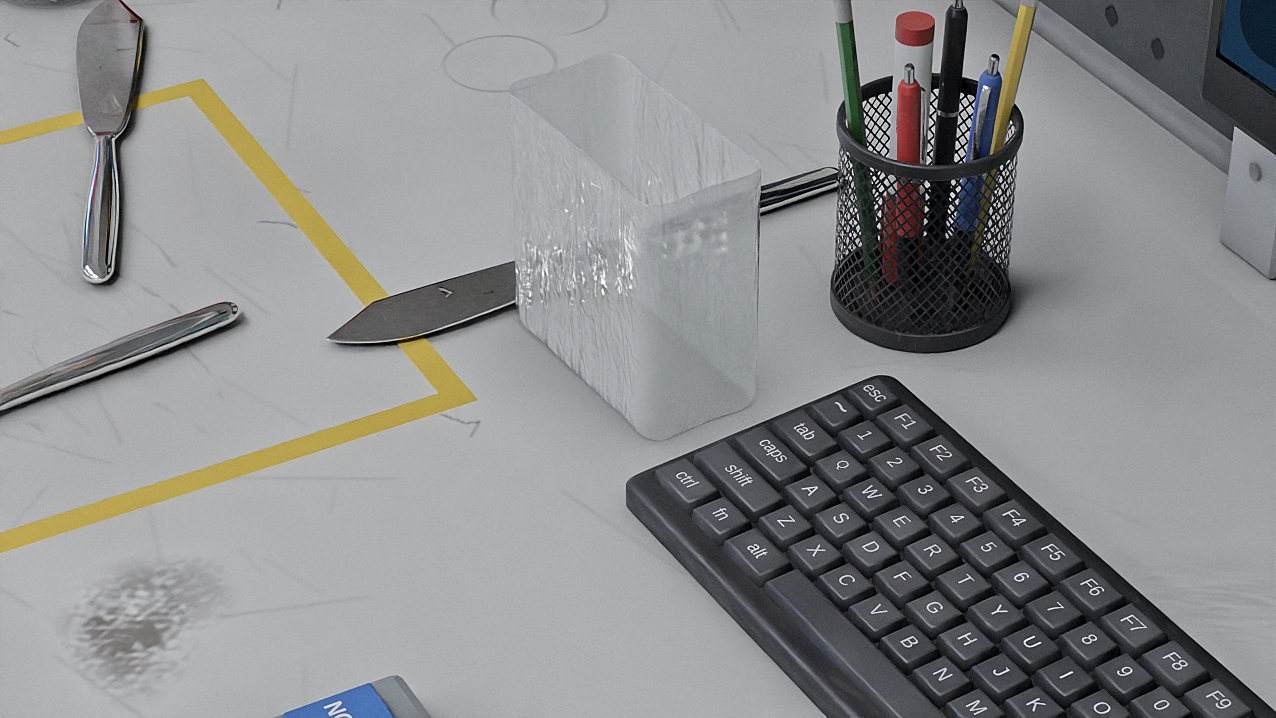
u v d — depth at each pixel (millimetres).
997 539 1192
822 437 1249
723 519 1210
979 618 1157
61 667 1169
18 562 1222
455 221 1429
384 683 1127
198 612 1195
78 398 1314
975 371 1326
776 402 1308
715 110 1512
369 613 1194
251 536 1234
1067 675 1127
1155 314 1362
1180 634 1151
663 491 1235
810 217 1430
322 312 1367
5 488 1262
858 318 1343
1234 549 1224
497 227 1424
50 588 1208
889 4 1601
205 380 1324
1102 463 1271
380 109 1514
